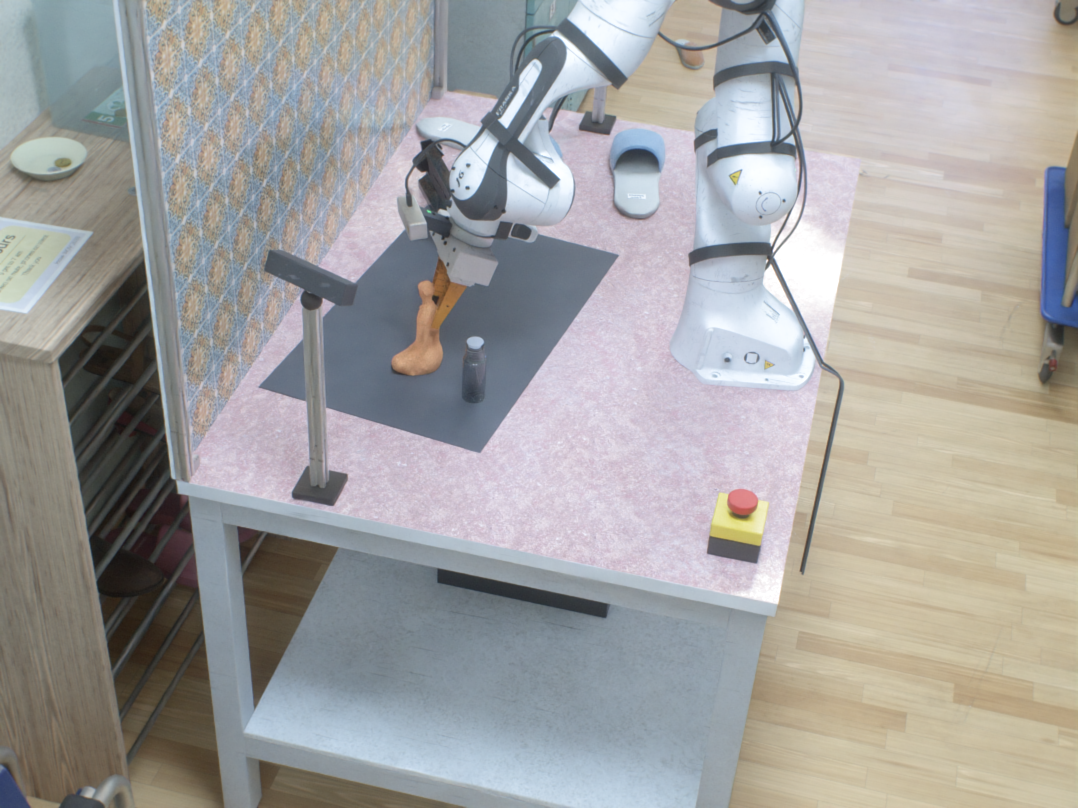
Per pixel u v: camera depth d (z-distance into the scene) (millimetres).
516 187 2096
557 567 2103
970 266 4130
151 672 2767
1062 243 3912
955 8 5401
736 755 2260
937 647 3056
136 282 2868
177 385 2064
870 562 3231
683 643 2697
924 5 5405
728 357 2395
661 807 2427
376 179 2821
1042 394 3712
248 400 2315
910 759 2837
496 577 2155
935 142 4646
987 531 3326
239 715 2471
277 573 3110
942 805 2761
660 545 2124
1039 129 4748
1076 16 5304
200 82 1994
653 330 2511
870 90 4884
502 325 2496
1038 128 4752
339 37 2478
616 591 2118
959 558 3256
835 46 5114
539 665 2639
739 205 2179
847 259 4122
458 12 3729
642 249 2694
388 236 2680
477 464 2232
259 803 2682
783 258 2697
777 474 2253
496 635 2687
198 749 2763
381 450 2244
